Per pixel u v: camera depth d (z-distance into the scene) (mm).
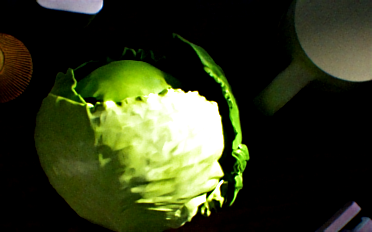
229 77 801
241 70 801
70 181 663
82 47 801
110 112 636
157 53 801
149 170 644
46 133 665
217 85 742
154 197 657
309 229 799
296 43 691
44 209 798
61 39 801
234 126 678
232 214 799
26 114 800
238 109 699
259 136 800
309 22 680
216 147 672
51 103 664
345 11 680
